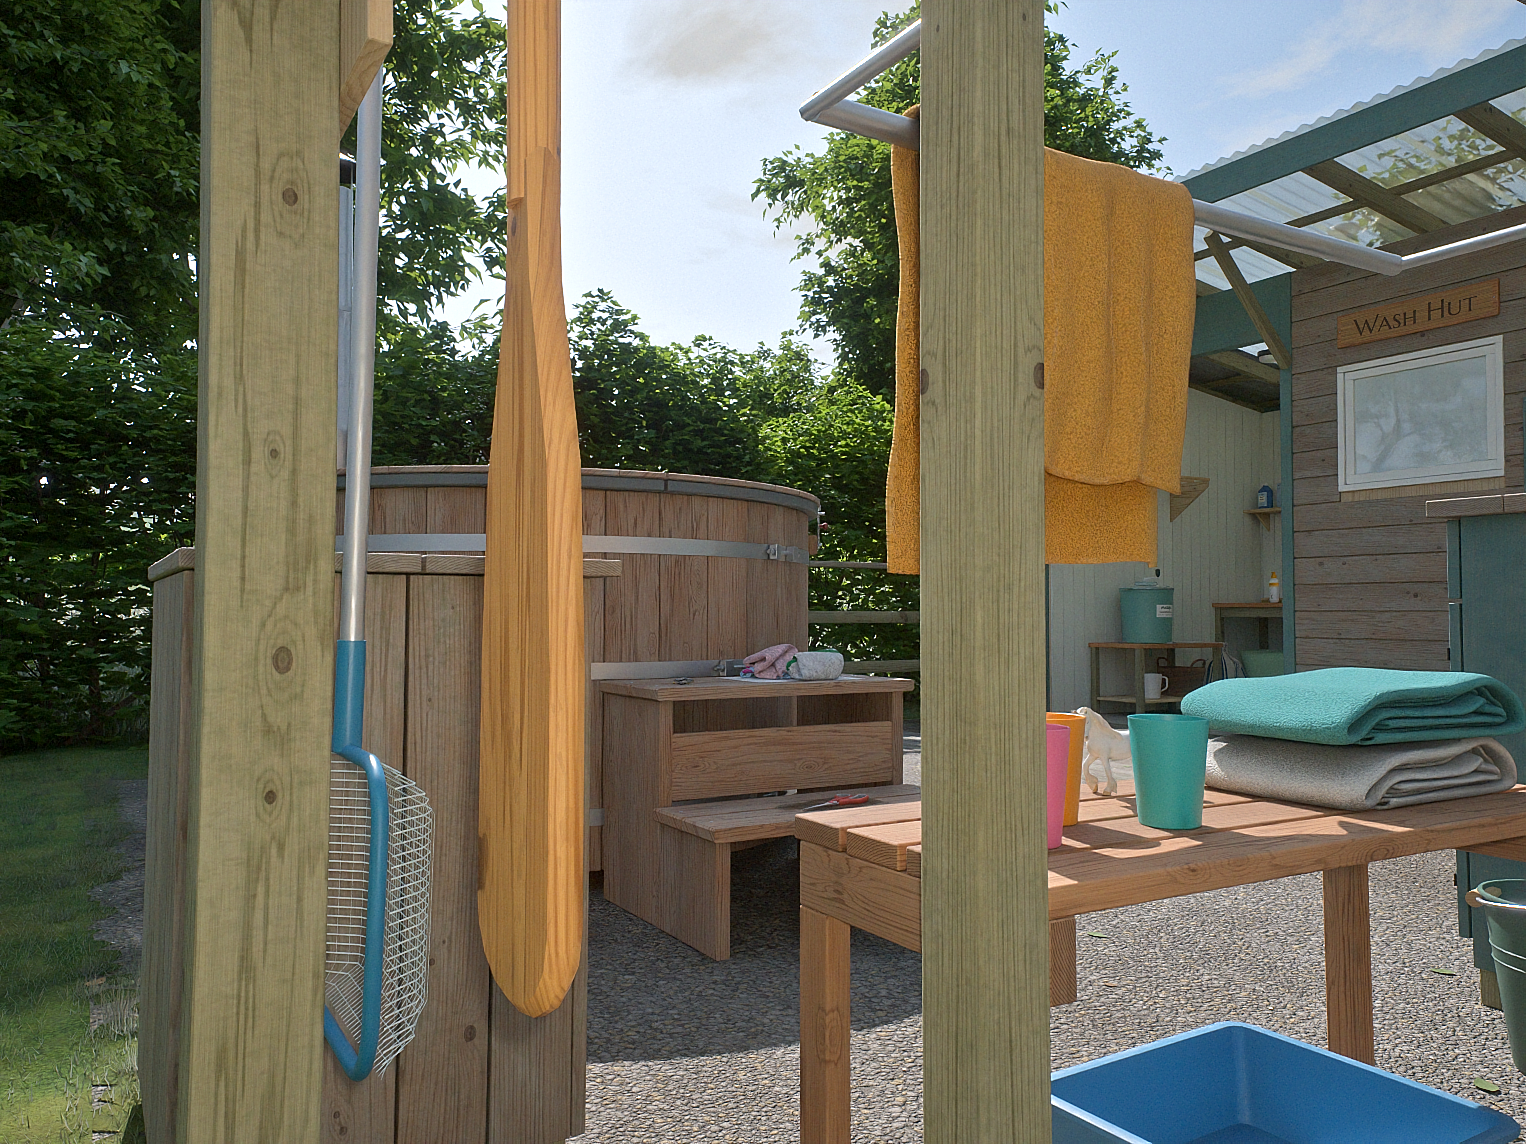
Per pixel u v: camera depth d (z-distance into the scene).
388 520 2.629
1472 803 1.264
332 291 0.779
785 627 3.050
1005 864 0.830
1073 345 1.218
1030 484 0.856
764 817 2.235
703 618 2.777
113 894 2.611
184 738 1.136
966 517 0.839
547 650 0.604
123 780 4.429
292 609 0.759
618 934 2.301
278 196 0.764
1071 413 1.215
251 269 0.753
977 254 0.837
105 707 5.546
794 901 2.564
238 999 0.736
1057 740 0.990
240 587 0.744
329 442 0.775
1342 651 5.572
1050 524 1.290
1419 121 4.411
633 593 2.673
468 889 1.275
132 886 2.726
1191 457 7.960
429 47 14.482
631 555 2.674
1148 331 1.290
